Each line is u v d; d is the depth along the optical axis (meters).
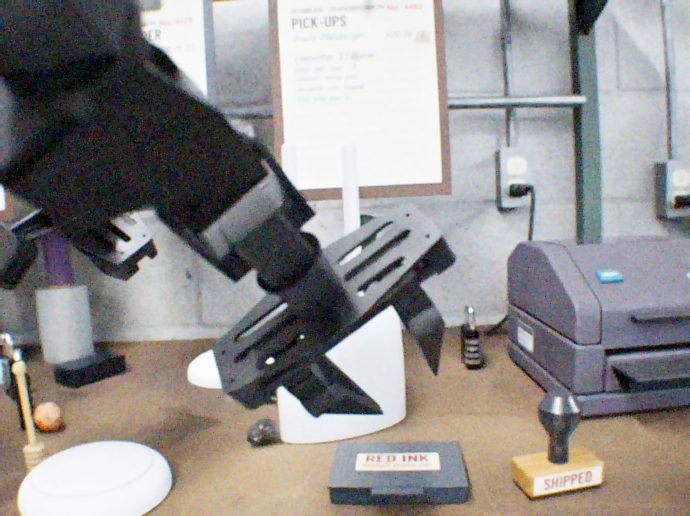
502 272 1.018
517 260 0.725
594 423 0.546
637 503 0.392
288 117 0.703
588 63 0.923
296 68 0.696
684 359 0.537
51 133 0.149
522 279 0.707
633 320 0.539
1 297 1.028
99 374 0.778
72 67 0.138
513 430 0.548
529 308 0.684
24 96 0.142
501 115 0.984
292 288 0.274
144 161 0.182
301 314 0.296
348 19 0.688
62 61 0.136
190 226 0.240
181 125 0.181
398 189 0.714
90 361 0.782
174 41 0.691
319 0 0.685
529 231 0.876
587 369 0.545
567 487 0.414
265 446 0.545
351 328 0.306
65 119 0.149
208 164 0.208
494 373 0.731
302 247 0.274
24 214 1.006
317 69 0.696
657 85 0.976
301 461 0.509
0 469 0.496
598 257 0.607
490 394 0.655
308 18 0.688
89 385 0.758
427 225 0.301
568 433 0.415
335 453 0.485
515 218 1.006
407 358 0.827
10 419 0.629
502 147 0.944
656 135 0.987
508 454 0.496
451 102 0.912
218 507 0.431
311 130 0.705
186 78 0.205
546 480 0.410
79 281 1.021
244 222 0.266
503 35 0.940
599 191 0.949
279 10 0.687
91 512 0.395
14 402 0.689
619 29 0.964
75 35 0.127
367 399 0.369
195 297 1.027
